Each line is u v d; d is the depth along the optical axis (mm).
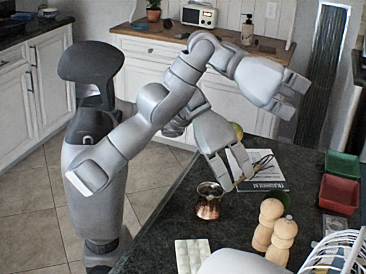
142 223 2171
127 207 2279
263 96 647
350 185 1039
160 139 2928
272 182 1060
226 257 421
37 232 2021
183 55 681
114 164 707
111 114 922
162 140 2925
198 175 1078
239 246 850
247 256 420
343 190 1048
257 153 1187
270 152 1197
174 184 1057
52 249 1927
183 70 683
